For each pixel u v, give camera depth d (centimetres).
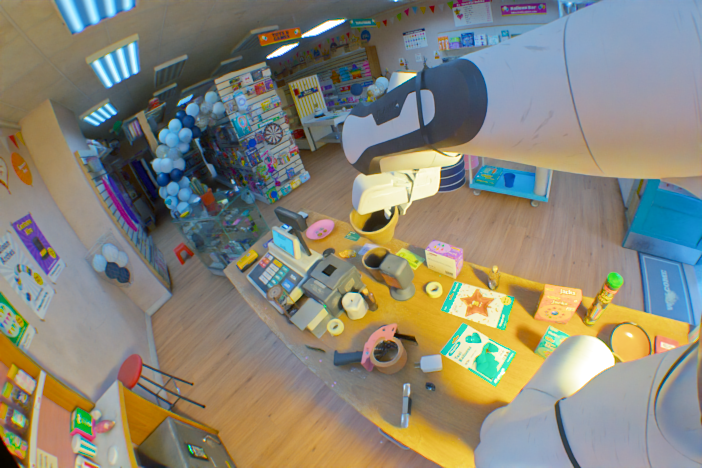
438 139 16.5
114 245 175.0
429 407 52.0
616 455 8.0
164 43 181.6
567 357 24.3
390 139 21.8
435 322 73.1
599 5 6.9
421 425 48.4
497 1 341.3
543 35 10.2
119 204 187.3
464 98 13.6
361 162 29.6
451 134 15.3
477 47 426.1
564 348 26.3
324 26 471.0
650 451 5.6
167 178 251.0
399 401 54.9
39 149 79.0
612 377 13.2
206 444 86.5
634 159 8.3
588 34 7.4
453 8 396.5
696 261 113.1
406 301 82.1
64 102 106.1
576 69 8.5
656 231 136.3
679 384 6.4
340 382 62.0
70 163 116.7
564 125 10.6
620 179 222.6
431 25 447.8
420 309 78.3
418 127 17.8
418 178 50.5
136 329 163.5
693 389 5.1
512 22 353.4
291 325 81.9
